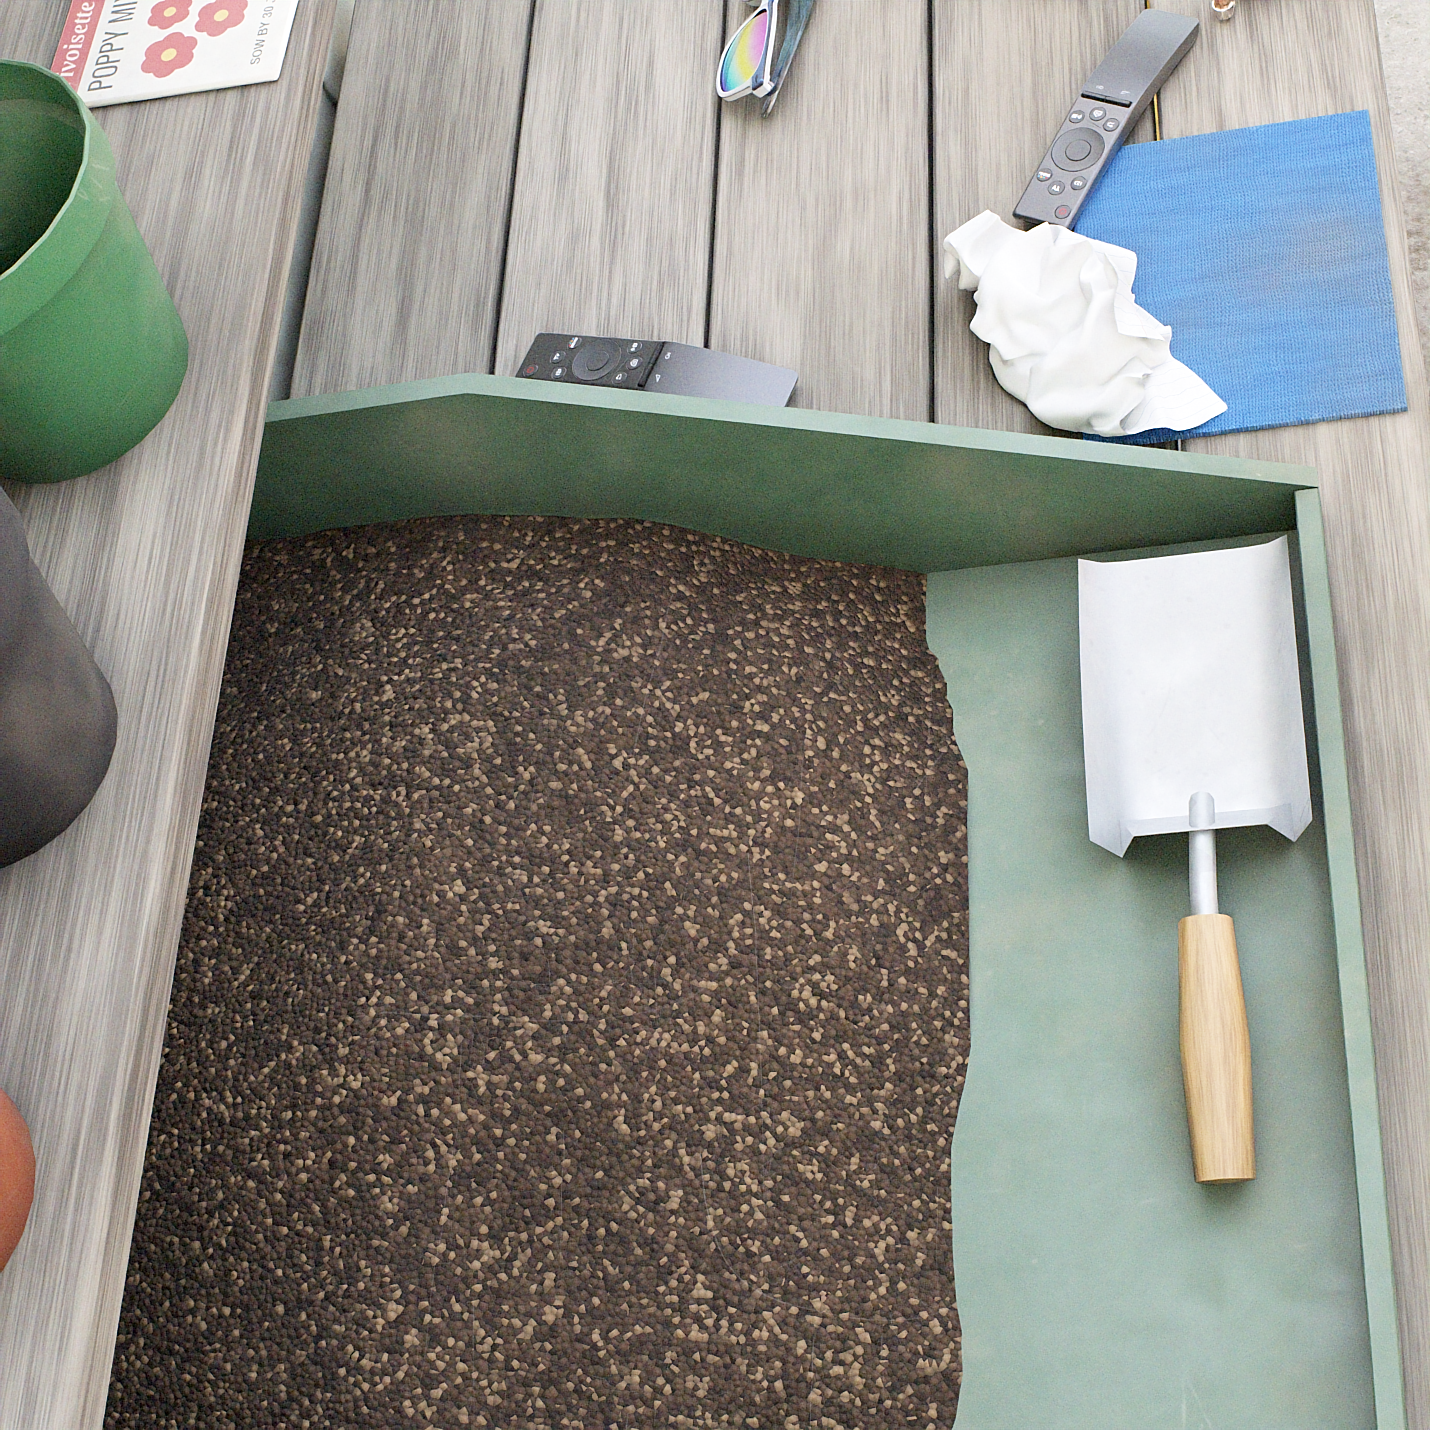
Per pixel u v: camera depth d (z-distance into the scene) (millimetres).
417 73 1593
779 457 1204
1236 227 1346
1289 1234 1063
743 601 1239
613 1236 1068
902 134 1452
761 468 1213
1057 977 1153
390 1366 1022
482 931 1111
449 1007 1088
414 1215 1050
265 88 1041
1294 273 1320
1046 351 1315
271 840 1149
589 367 1405
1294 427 1276
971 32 1479
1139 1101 1112
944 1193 1113
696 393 1370
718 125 1508
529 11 1598
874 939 1154
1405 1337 1034
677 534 1252
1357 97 1375
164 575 919
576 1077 1082
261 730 1188
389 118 1578
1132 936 1153
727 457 1206
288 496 1248
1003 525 1246
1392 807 1156
